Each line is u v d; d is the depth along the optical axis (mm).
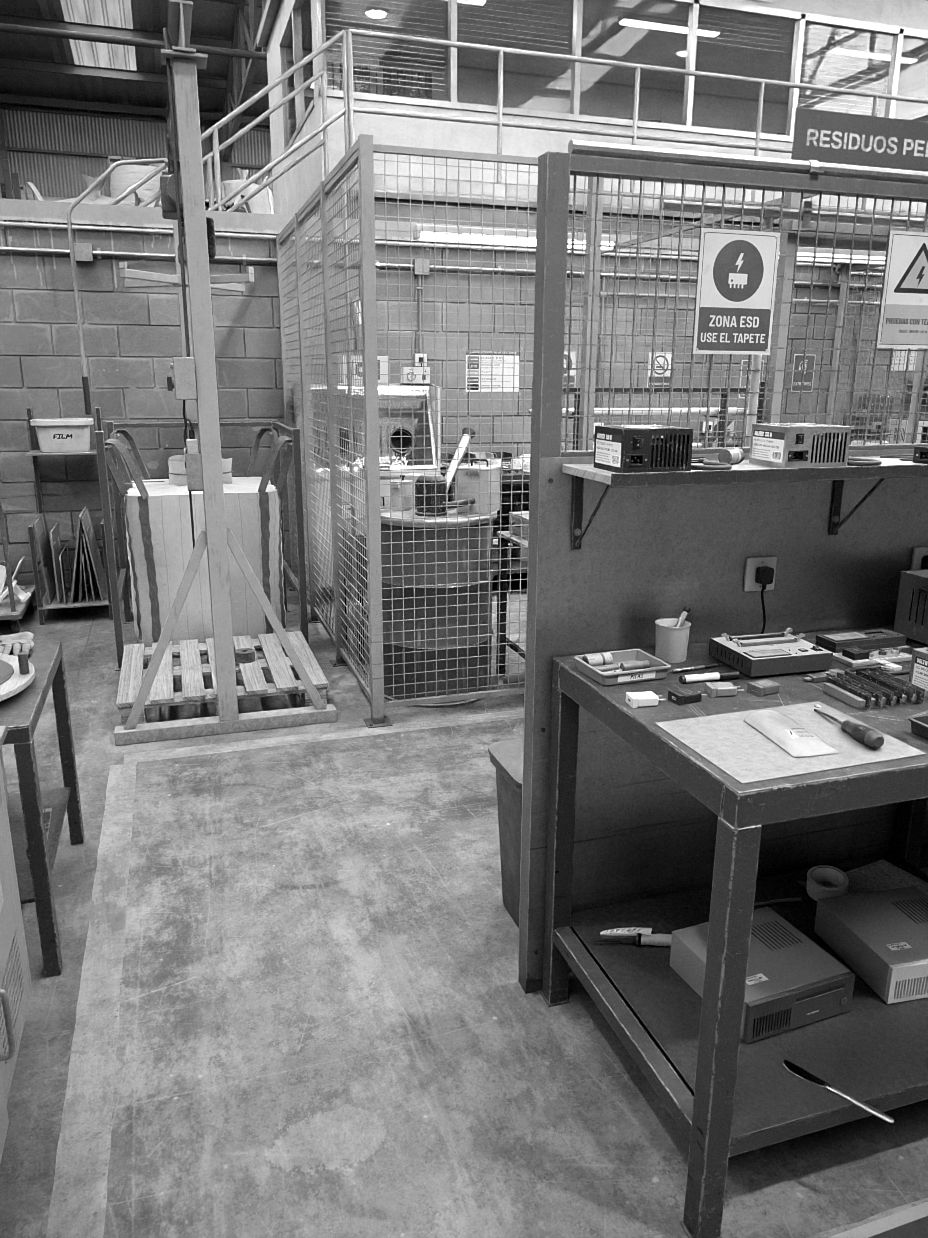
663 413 4246
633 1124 1903
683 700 1766
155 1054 2091
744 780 1436
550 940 2217
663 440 1778
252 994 2295
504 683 4618
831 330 7527
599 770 2195
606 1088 1999
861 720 1696
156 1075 2028
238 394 6212
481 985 2334
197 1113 1925
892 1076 1740
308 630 5549
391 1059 2080
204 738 3900
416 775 3553
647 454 1775
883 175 2048
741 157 1934
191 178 3370
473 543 4137
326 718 4075
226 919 2609
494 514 4230
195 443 3617
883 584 2322
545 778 2153
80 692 4451
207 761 3669
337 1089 1992
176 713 4184
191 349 5440
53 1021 2195
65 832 3096
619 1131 1886
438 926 2582
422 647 4190
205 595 4923
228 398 6198
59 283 5714
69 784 2960
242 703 4316
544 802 2169
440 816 3225
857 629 2307
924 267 2146
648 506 2055
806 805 1448
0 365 5729
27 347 5750
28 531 5469
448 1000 2277
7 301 5652
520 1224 1678
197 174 3373
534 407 1955
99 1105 1944
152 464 6152
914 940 2007
